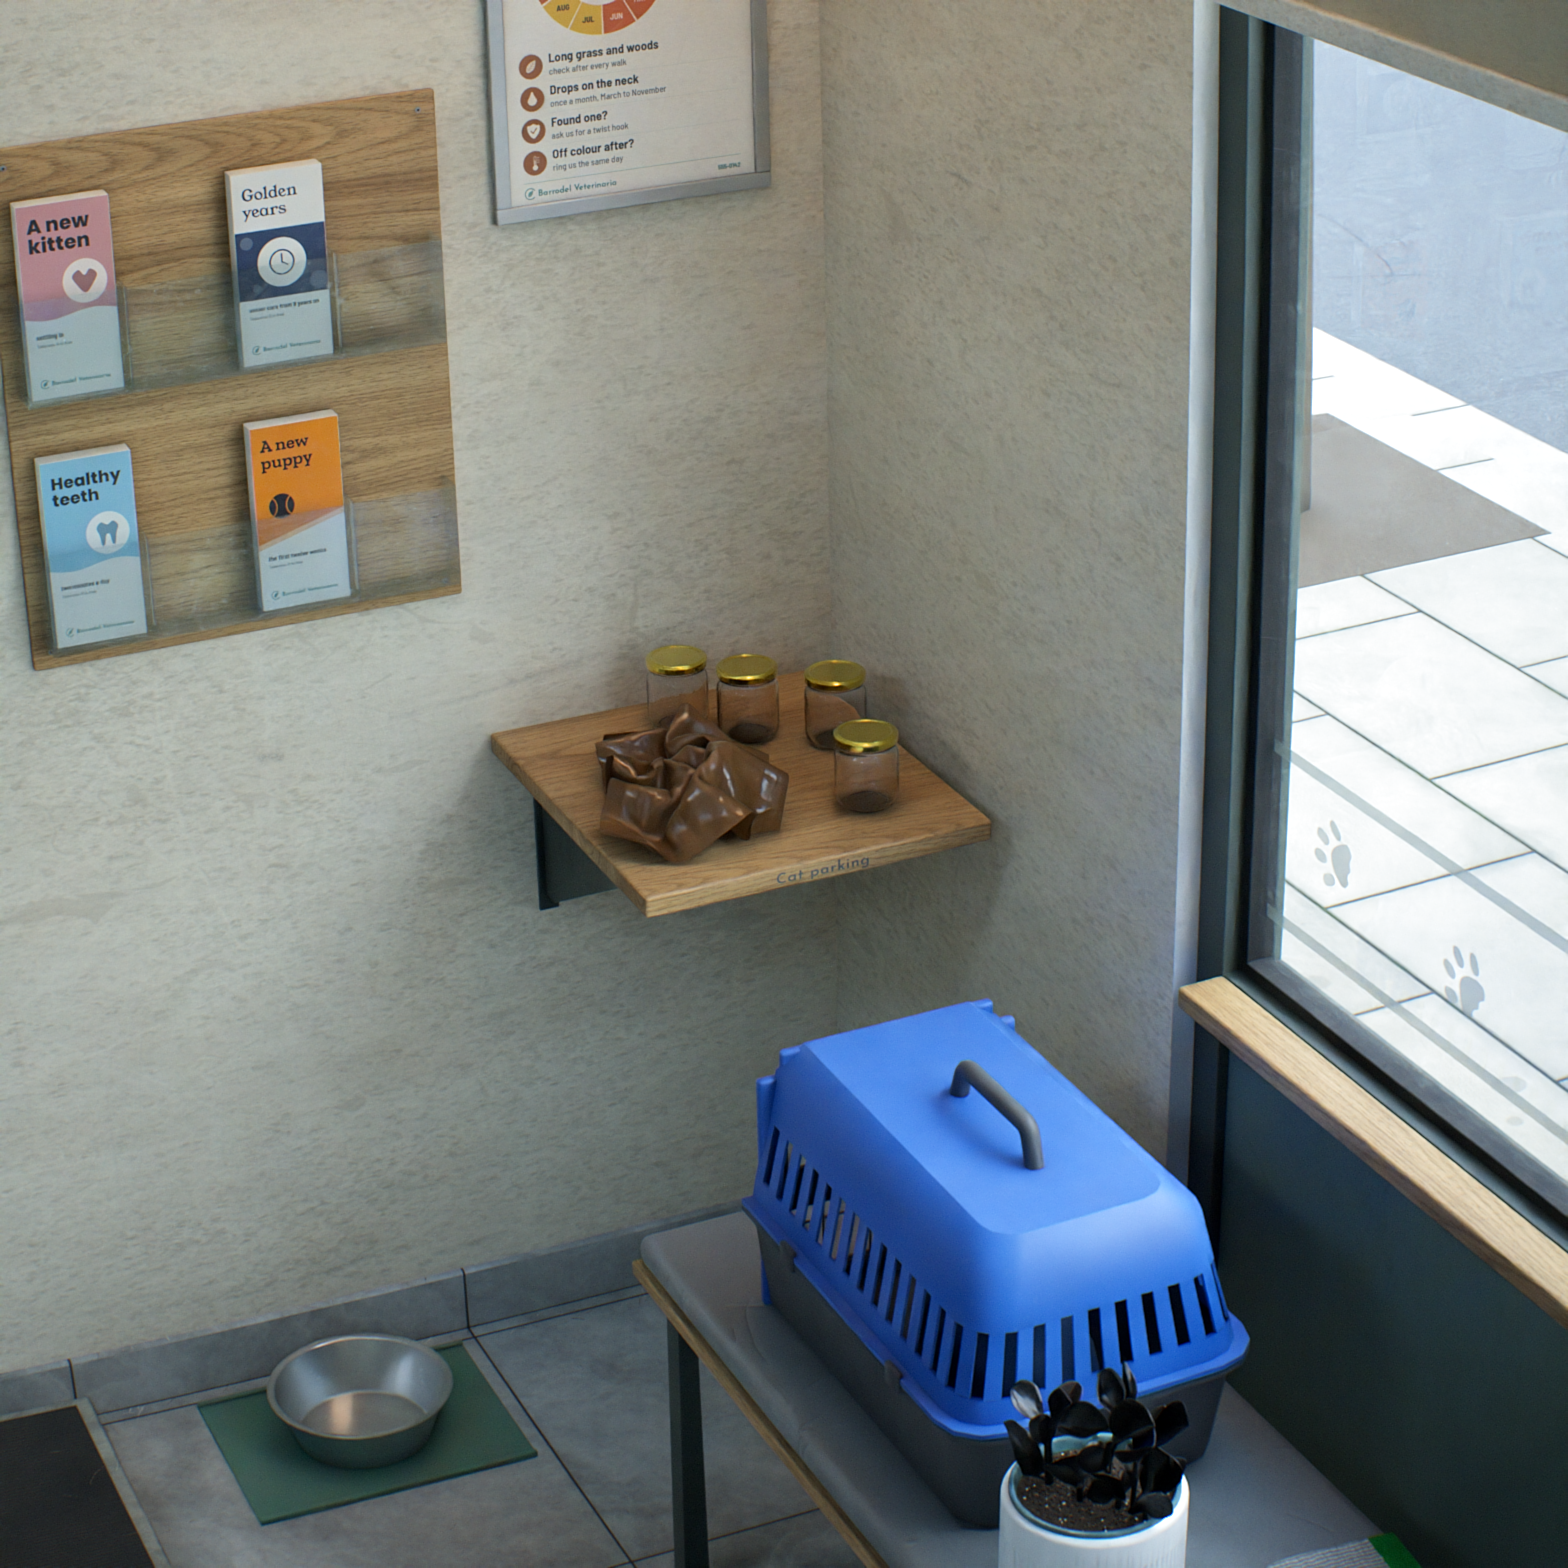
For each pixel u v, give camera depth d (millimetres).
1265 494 3157
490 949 3976
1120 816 3427
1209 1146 3411
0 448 3549
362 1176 4001
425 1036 3977
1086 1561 2760
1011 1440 2837
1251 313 3105
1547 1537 2930
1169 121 3117
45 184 3471
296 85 3562
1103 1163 3055
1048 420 3436
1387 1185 3118
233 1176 3930
